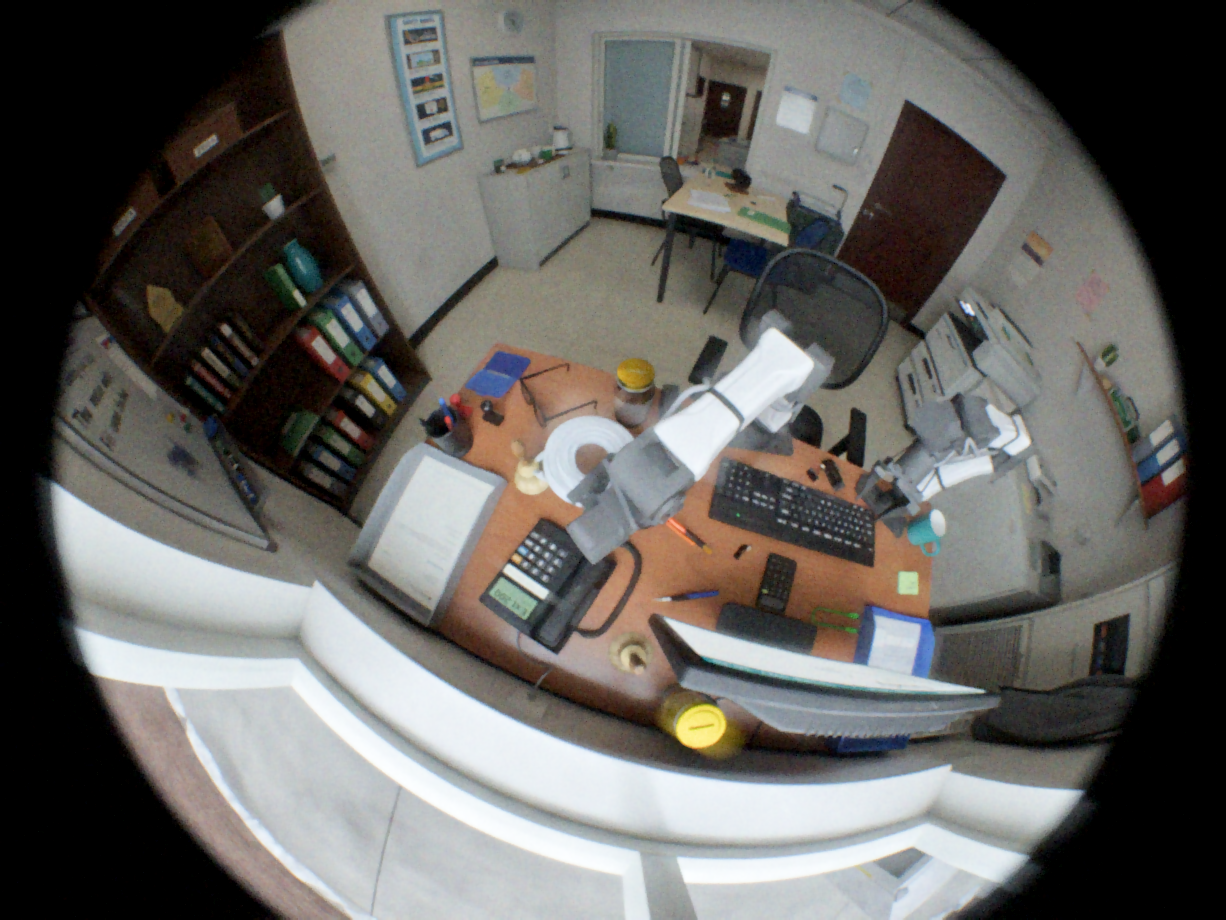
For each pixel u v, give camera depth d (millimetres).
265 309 722
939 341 1360
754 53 1997
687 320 1986
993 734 262
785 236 1321
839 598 584
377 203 1001
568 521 645
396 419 1560
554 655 535
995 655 622
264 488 383
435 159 1113
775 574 600
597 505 355
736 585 600
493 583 536
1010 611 721
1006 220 706
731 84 3814
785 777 327
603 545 358
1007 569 668
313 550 522
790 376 299
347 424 1238
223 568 186
